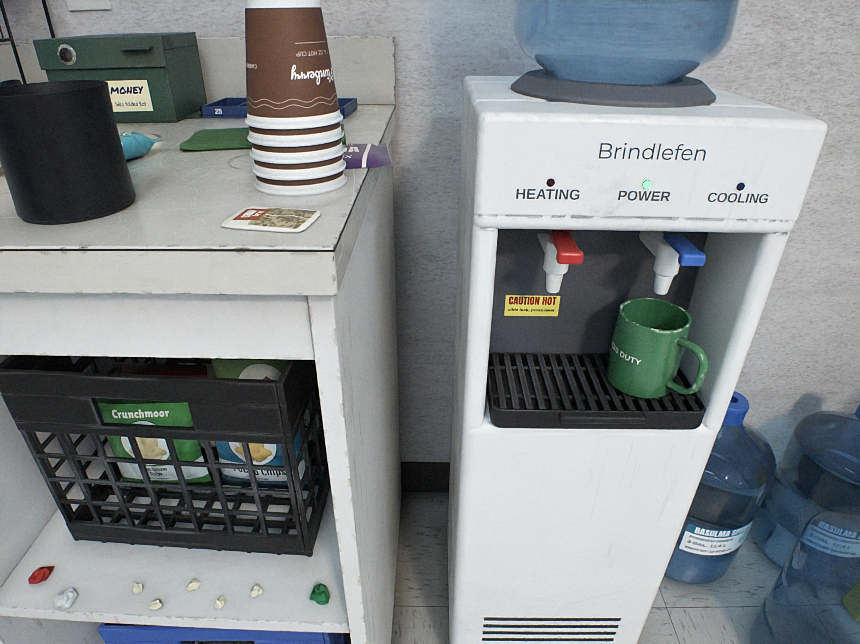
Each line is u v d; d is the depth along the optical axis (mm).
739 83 858
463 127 723
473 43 838
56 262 357
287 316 406
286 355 423
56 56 691
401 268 1036
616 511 725
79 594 645
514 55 846
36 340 421
